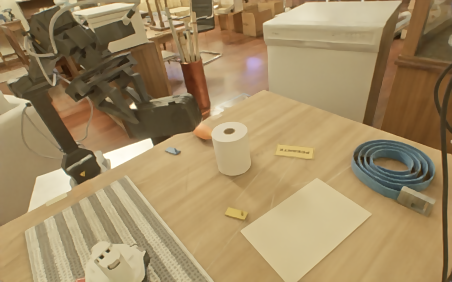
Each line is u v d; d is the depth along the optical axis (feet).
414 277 1.274
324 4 5.516
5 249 1.696
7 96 5.297
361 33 3.874
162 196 1.932
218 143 1.857
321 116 2.579
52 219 1.853
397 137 2.177
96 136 7.705
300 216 1.644
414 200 1.585
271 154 2.186
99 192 2.030
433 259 1.334
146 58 6.767
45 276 1.494
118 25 1.230
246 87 9.294
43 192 3.114
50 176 3.359
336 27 4.014
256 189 1.882
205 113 8.065
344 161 2.014
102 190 2.045
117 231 1.701
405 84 3.448
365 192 1.743
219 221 1.690
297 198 1.766
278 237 1.541
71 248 1.632
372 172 1.801
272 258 1.439
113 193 2.002
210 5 11.326
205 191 1.924
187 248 1.555
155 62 6.976
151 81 7.121
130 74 1.569
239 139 1.831
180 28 7.673
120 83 1.615
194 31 7.068
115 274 1.135
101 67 1.416
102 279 1.239
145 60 6.771
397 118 3.752
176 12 17.969
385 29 4.025
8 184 4.537
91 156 2.814
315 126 2.448
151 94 7.278
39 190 3.153
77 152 2.649
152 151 2.422
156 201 1.898
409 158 1.849
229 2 14.225
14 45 9.524
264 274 1.375
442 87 3.142
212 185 1.967
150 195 1.955
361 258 1.383
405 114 3.637
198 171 2.116
